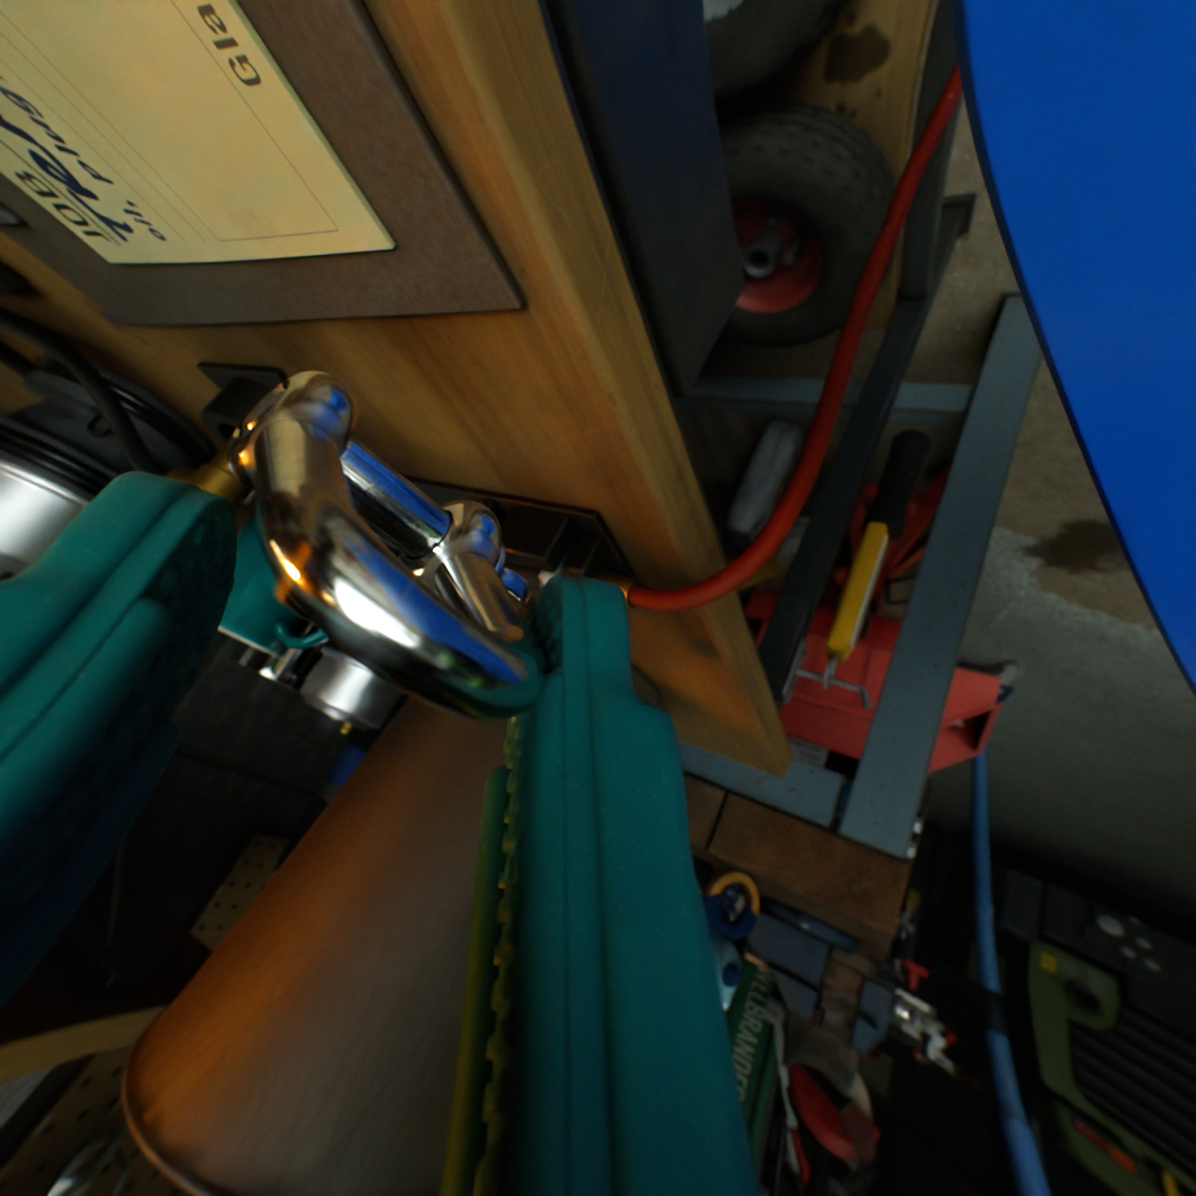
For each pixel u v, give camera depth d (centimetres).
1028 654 168.6
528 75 13.7
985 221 83.6
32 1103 77.8
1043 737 208.5
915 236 70.5
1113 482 12.5
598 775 6.7
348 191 15.9
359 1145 31.5
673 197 23.4
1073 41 8.0
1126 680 161.0
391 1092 32.4
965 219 83.5
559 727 7.1
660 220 23.0
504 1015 6.6
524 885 6.0
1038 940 284.3
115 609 6.3
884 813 61.7
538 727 7.2
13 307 34.6
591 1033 5.0
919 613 70.6
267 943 34.5
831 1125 139.0
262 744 86.7
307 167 15.8
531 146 14.2
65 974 56.7
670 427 22.9
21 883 6.1
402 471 31.8
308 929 34.3
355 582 5.7
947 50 58.2
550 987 5.2
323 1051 31.7
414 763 39.4
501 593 9.0
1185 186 8.6
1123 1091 270.0
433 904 35.3
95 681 5.8
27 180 22.3
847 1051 129.7
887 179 61.7
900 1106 581.0
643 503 24.3
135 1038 55.7
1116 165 8.6
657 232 23.0
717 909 68.2
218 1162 30.0
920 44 57.2
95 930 61.2
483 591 8.9
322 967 33.2
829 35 58.4
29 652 5.7
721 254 27.7
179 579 7.4
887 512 62.7
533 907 5.7
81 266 26.3
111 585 6.5
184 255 21.7
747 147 60.9
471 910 36.0
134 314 28.0
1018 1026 301.8
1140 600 133.7
